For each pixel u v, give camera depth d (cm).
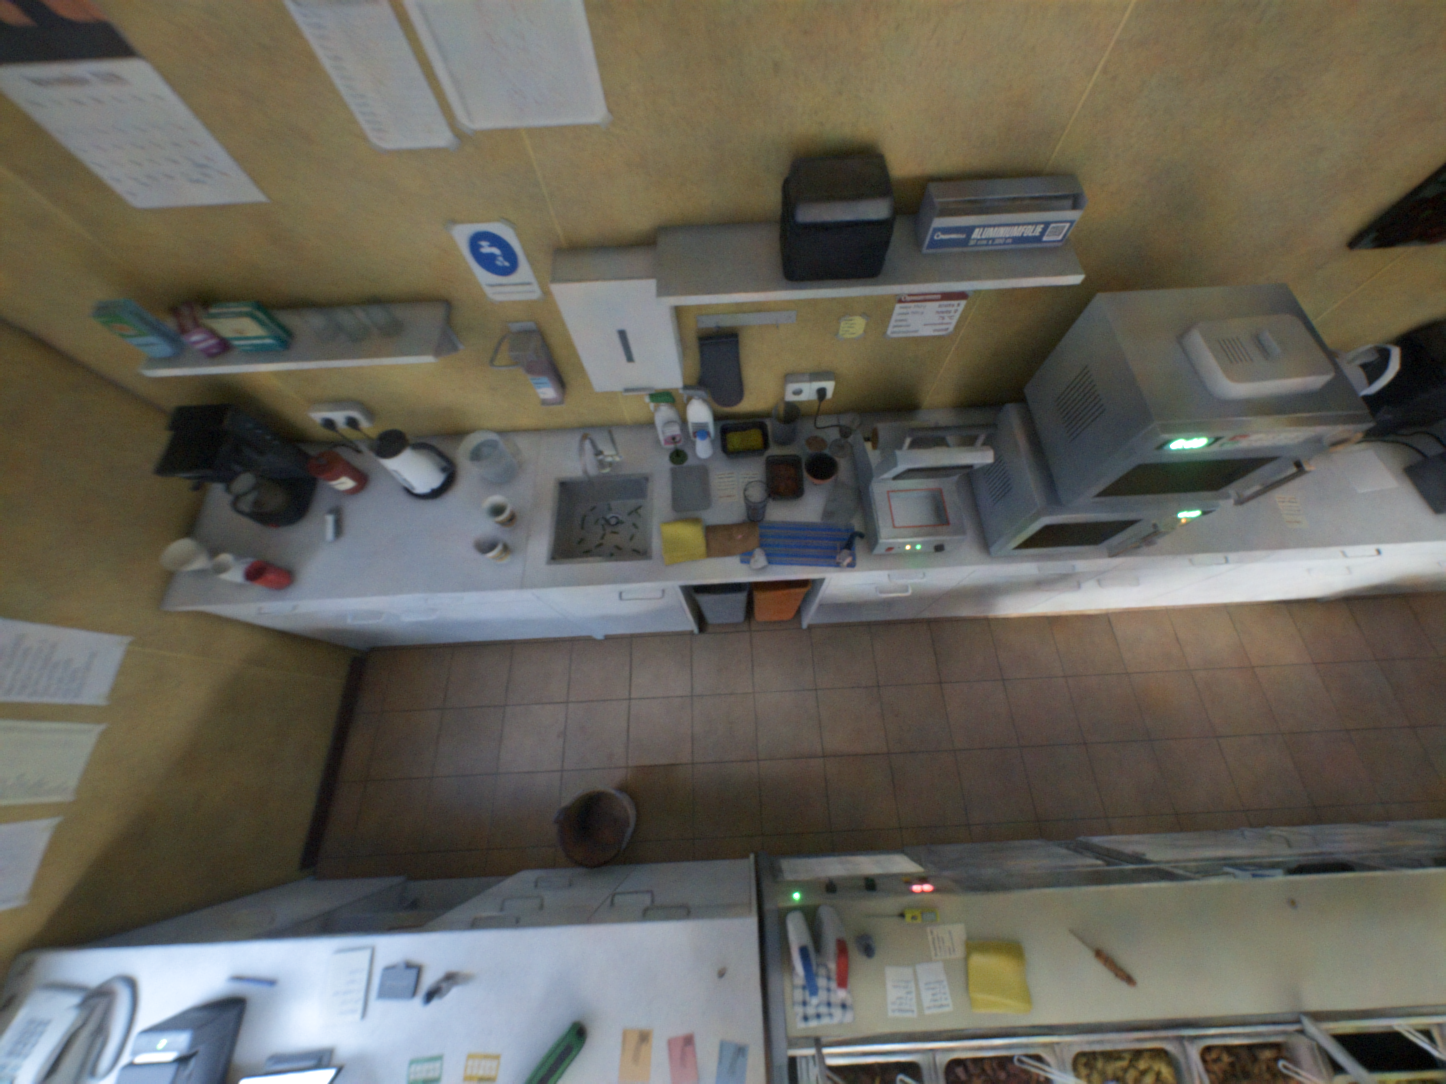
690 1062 112.0
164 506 159.4
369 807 215.1
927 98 91.9
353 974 118.8
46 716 130.1
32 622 128.3
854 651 236.4
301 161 96.6
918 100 92.2
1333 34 86.2
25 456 128.6
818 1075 112.9
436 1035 114.8
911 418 177.9
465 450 176.7
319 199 103.2
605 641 240.8
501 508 162.0
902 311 137.3
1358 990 120.6
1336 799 208.5
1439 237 121.8
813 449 169.3
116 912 142.2
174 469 138.0
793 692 229.8
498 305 129.5
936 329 144.0
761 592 189.8
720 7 79.3
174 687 159.6
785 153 99.4
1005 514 145.7
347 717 226.9
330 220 107.3
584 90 88.2
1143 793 210.9
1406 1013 119.2
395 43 81.2
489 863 206.1
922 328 143.4
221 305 113.9
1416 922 125.4
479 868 205.5
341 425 165.5
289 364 120.5
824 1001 121.5
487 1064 112.6
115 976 119.5
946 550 158.1
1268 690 225.7
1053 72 89.2
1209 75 90.8
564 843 186.2
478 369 150.4
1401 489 162.9
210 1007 115.8
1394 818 205.4
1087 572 176.4
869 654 235.8
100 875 139.2
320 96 87.4
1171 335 105.7
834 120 94.5
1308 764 213.8
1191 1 81.4
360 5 77.0
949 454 129.1
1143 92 92.7
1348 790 209.7
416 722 228.3
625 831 180.8
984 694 227.7
